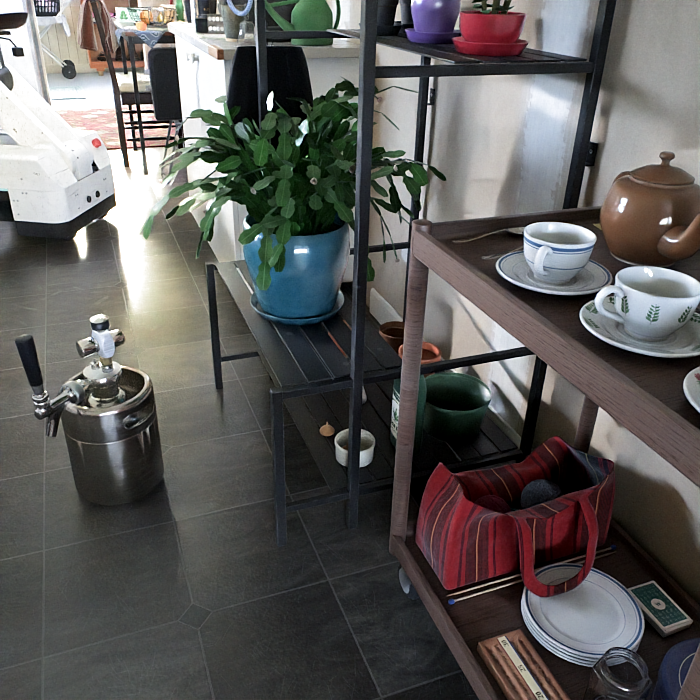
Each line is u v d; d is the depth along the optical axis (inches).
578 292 32.28
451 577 46.09
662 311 27.57
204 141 53.74
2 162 108.26
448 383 66.47
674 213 34.81
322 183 48.84
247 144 57.96
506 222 41.35
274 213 55.90
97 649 47.82
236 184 52.66
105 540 56.84
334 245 55.84
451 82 66.83
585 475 52.03
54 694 44.81
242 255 88.94
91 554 55.46
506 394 66.12
